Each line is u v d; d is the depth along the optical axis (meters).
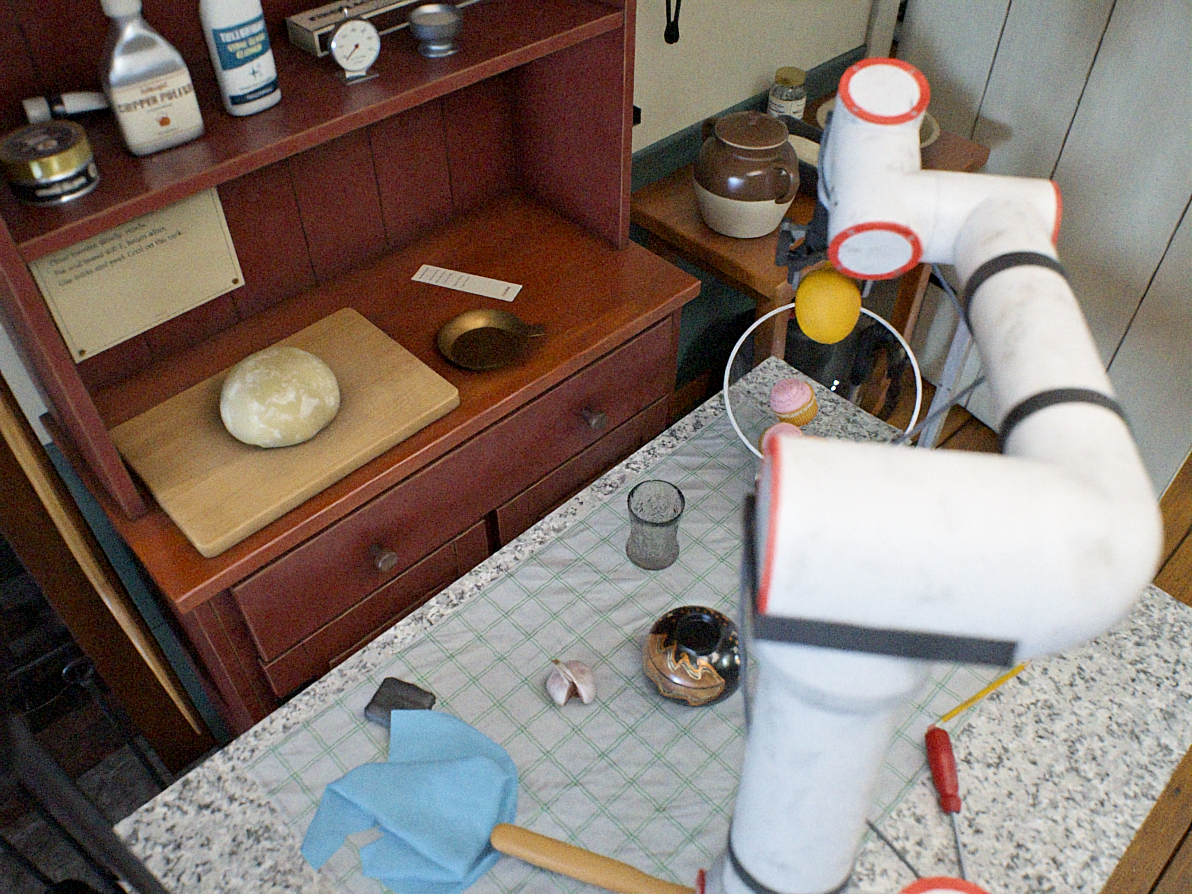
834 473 0.519
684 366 2.316
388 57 1.095
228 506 1.061
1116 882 1.636
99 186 0.898
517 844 0.934
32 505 1.265
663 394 1.509
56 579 1.355
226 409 1.104
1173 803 1.735
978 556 0.497
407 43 1.122
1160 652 1.153
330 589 1.171
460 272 1.407
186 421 1.156
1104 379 0.626
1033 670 1.138
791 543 0.506
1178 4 1.625
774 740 0.609
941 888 0.757
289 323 1.324
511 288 1.379
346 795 1.002
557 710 1.102
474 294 1.370
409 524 1.214
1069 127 1.903
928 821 1.009
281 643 1.159
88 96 0.984
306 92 1.033
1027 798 1.026
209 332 1.302
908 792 1.031
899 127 0.831
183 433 1.142
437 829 0.983
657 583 1.228
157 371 1.254
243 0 0.926
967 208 0.795
